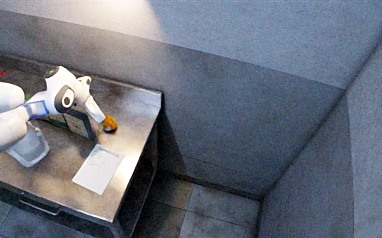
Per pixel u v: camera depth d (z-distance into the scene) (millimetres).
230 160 1766
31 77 1540
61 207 1252
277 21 966
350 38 930
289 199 1458
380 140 770
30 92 1478
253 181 1901
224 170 1884
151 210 2019
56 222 1694
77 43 1310
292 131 1399
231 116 1435
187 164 1953
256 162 1707
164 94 1439
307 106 1240
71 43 1320
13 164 1229
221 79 1256
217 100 1370
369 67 945
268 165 1698
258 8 947
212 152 1747
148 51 1238
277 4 916
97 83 1464
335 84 1104
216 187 2114
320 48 998
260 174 1805
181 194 2108
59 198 1162
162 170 2127
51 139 1324
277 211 1606
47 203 1287
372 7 822
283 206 1524
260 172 1786
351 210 820
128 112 1452
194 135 1654
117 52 1291
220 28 1053
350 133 978
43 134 1336
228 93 1313
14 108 1016
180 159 1923
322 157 1179
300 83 1151
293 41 1010
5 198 1742
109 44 1264
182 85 1353
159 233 1928
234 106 1371
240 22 1010
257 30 1017
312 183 1209
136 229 1930
